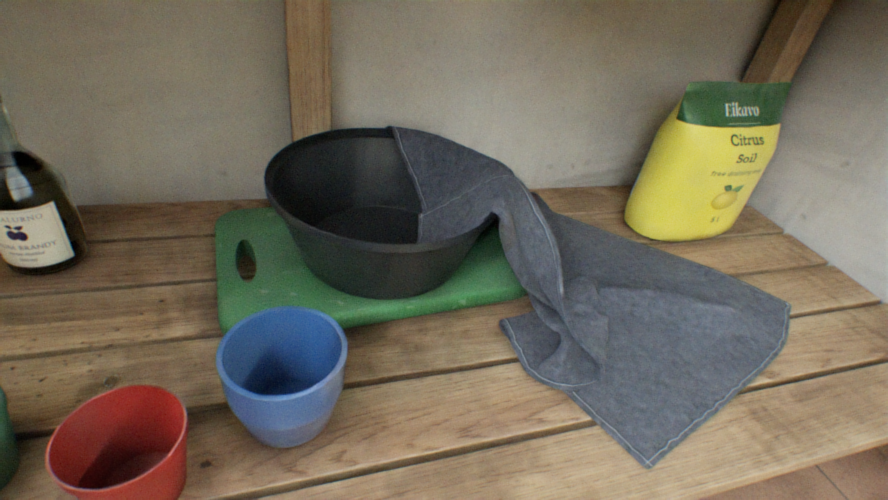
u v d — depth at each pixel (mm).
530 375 573
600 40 847
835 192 897
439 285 632
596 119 944
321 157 696
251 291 587
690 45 906
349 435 486
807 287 806
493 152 921
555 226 814
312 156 684
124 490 349
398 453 478
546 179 997
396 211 761
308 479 449
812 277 832
